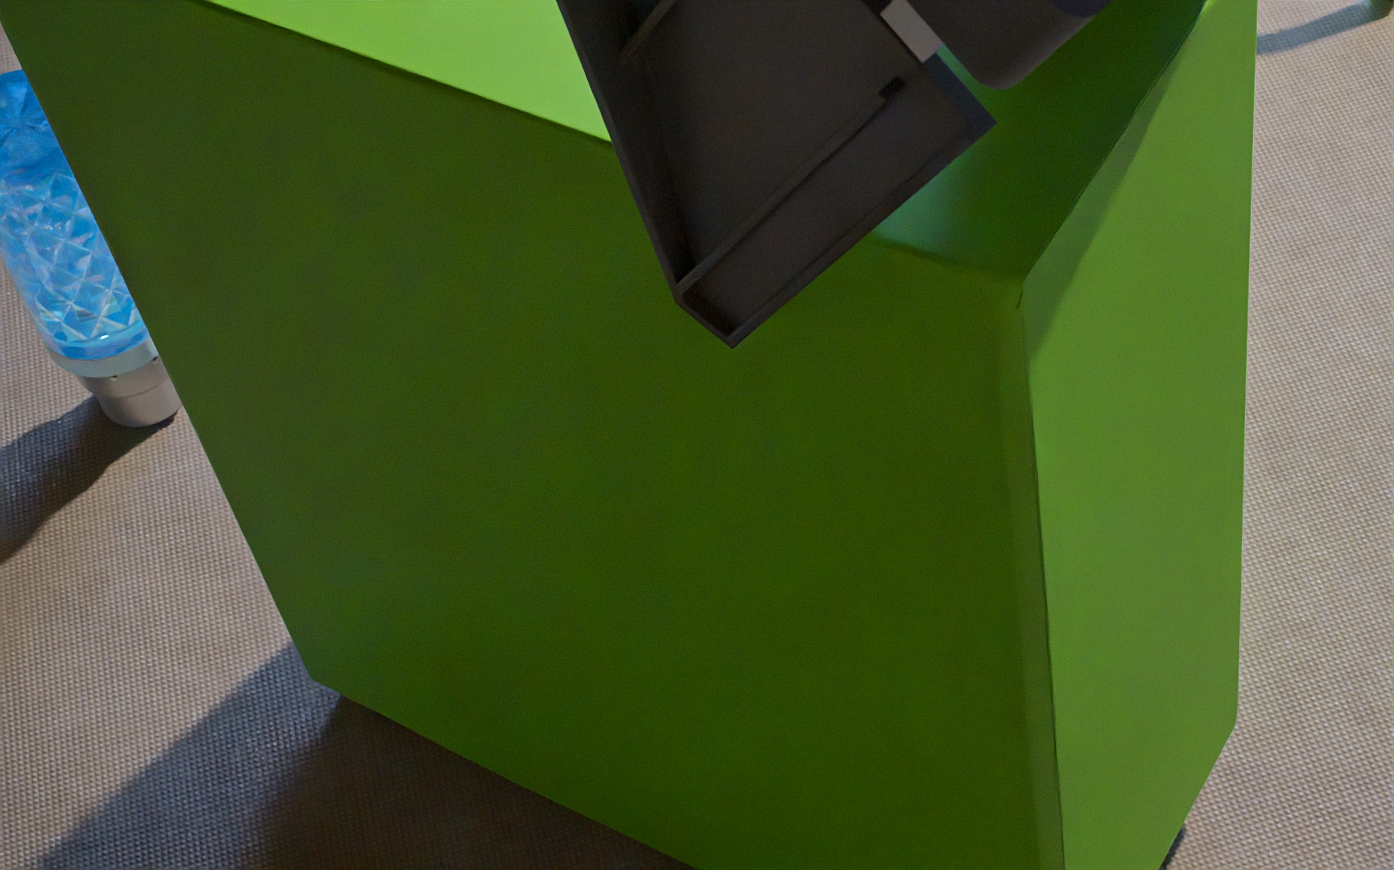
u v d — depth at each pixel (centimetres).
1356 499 56.9
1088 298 34.7
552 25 36.1
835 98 30.5
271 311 43.3
